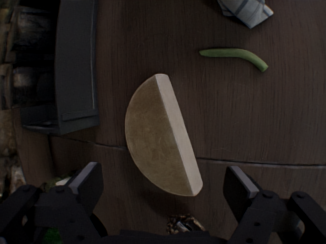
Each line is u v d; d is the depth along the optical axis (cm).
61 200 6.5
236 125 19.2
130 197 28.4
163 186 21.3
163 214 25.9
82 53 24.2
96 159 30.5
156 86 19.6
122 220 30.8
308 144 15.7
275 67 16.2
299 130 16.0
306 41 13.9
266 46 16.2
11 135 32.7
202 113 20.8
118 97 25.8
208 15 18.3
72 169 35.2
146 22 21.9
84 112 25.1
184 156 19.9
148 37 22.1
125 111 25.6
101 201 32.5
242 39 17.2
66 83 22.3
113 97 26.3
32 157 34.3
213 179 21.4
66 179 30.4
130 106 21.8
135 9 22.3
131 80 24.3
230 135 19.7
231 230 21.3
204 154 21.5
